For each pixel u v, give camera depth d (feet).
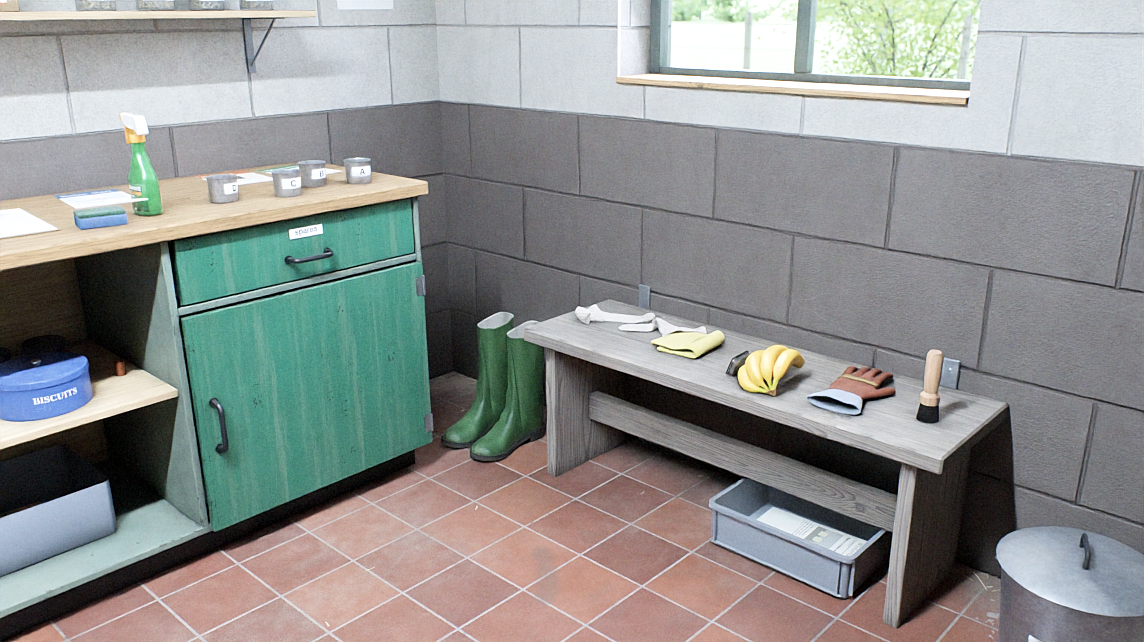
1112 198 6.187
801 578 7.283
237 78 8.774
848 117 7.308
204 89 8.566
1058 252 6.494
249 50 8.785
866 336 7.649
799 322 8.051
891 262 7.349
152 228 6.572
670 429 8.458
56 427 6.515
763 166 7.928
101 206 7.288
